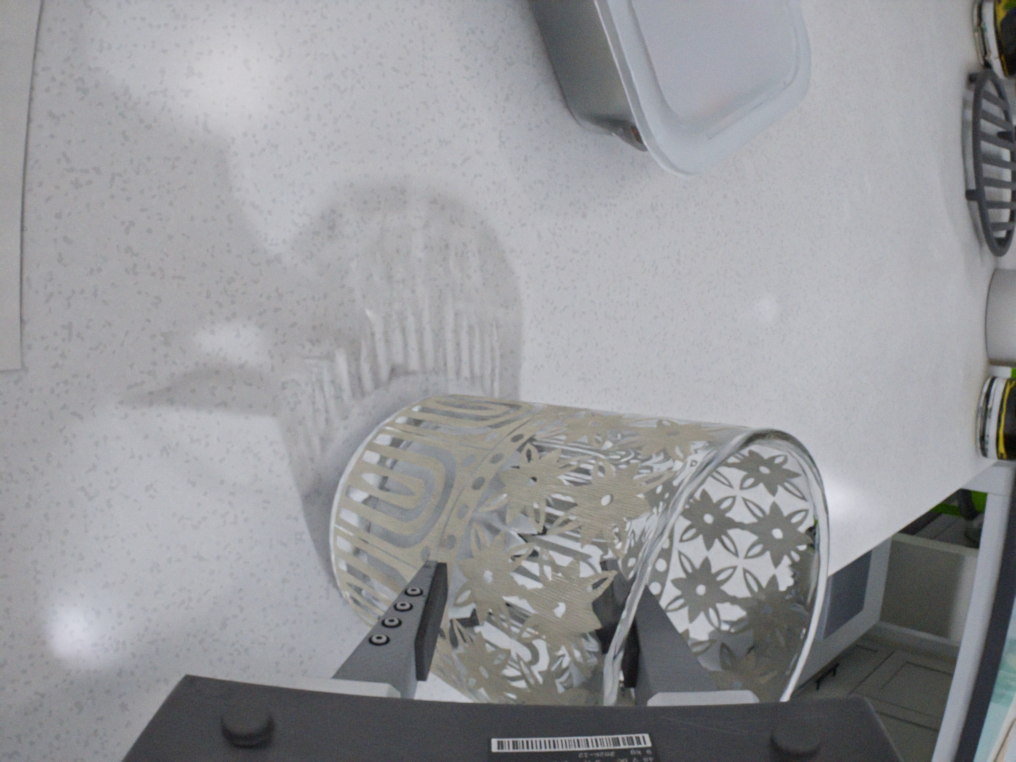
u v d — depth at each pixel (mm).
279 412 200
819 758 77
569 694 134
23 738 155
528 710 88
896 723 2063
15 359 151
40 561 158
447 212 230
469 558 159
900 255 482
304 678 109
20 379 153
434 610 140
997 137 615
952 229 567
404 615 135
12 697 153
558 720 86
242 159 184
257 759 76
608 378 287
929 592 2506
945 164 547
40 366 156
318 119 197
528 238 253
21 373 153
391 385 223
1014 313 642
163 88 167
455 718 86
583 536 141
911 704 2151
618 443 157
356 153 206
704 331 326
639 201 289
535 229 254
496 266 245
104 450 168
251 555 197
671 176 301
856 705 86
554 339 265
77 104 154
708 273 324
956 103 568
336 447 212
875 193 445
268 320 195
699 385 328
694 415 327
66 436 161
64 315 159
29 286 152
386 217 215
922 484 565
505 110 240
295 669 209
